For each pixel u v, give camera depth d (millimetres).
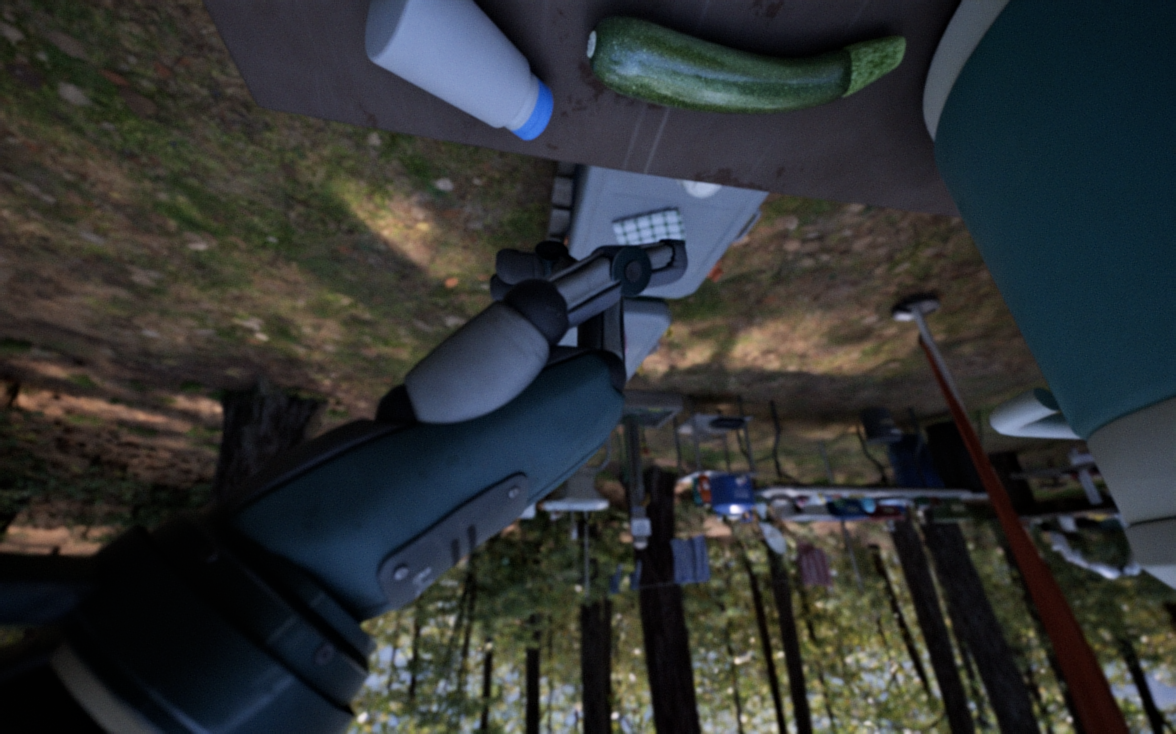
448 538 107
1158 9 179
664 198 937
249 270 1902
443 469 104
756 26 287
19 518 7731
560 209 1447
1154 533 192
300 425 3208
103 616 75
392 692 8010
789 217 1663
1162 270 176
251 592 84
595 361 131
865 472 6865
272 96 324
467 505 107
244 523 92
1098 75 198
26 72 1145
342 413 3682
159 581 79
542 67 306
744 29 288
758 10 279
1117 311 193
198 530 89
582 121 342
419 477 101
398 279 1972
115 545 87
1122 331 192
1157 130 178
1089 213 202
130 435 4077
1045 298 231
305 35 288
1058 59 214
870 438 3800
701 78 278
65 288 1998
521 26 283
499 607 7692
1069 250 213
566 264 169
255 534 91
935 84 306
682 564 4160
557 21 281
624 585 7998
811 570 4366
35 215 1597
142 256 1810
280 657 83
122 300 2100
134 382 2948
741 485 3234
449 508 105
